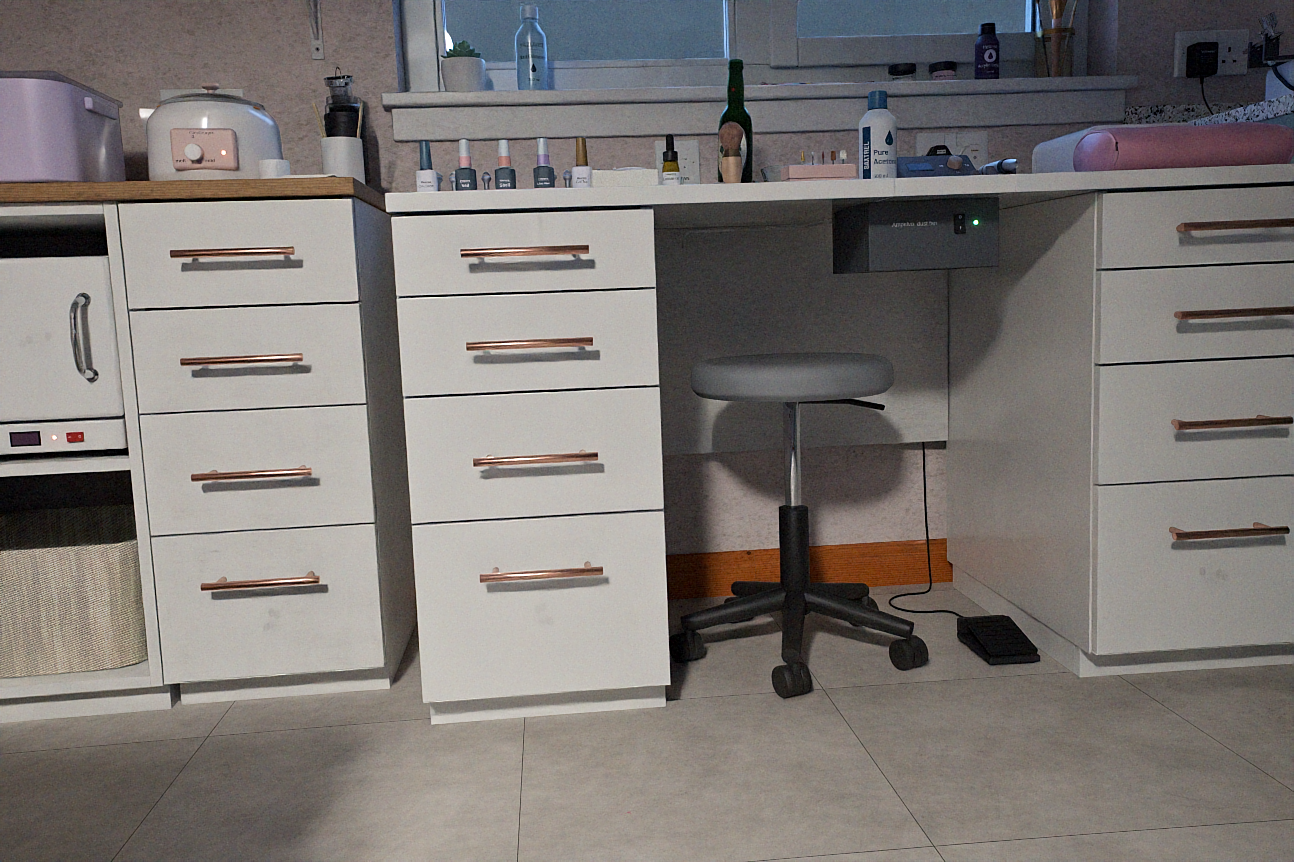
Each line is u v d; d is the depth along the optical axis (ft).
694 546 6.897
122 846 4.011
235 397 5.068
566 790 4.290
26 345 5.013
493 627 4.796
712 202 4.631
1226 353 4.982
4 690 5.145
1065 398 5.262
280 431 5.107
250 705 5.345
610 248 4.648
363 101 6.374
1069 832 3.840
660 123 6.520
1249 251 4.934
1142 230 4.873
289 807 4.250
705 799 4.170
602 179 4.643
